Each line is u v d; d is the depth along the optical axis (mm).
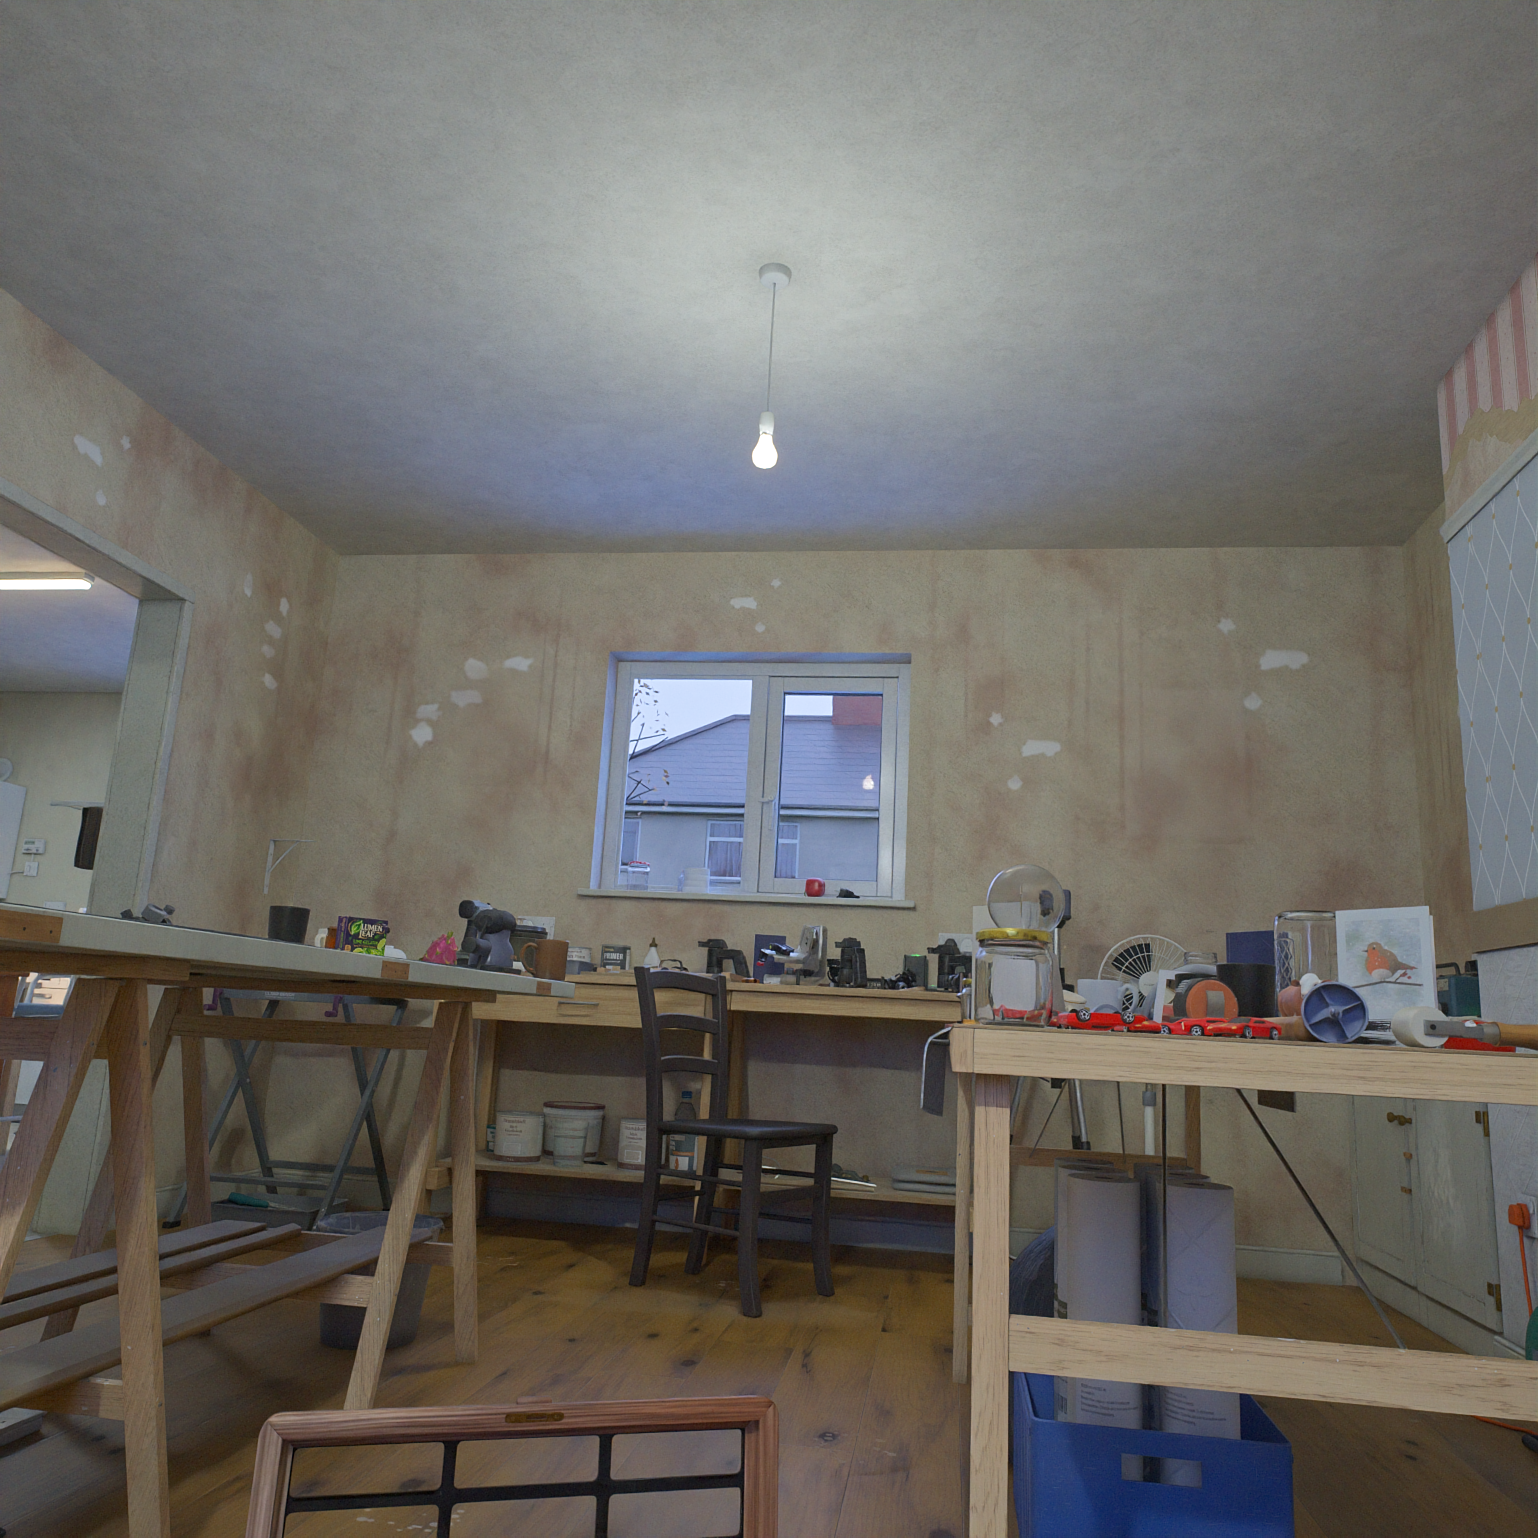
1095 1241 1667
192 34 2376
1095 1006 2261
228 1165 4392
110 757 7543
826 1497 1920
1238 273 2933
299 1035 2439
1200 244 2835
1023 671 4550
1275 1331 3234
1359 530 4326
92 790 7512
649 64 2389
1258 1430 1700
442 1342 2693
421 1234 2555
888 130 2530
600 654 4822
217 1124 4074
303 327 3388
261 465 4279
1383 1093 982
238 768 4405
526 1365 2552
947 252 2913
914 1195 3725
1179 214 2737
